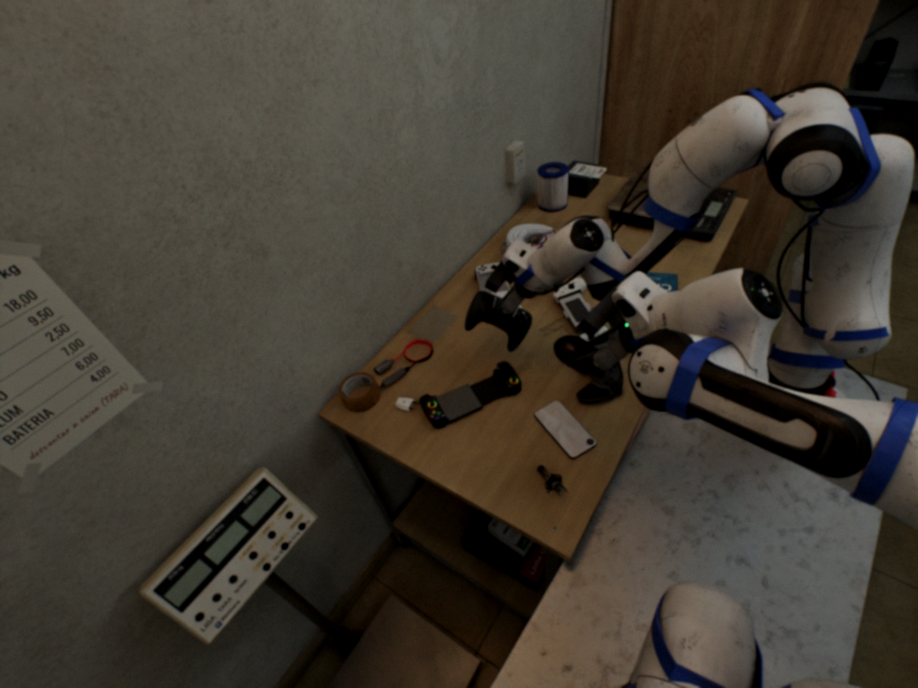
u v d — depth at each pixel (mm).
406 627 1565
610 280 954
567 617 882
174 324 838
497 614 1623
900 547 1619
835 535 925
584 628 867
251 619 1288
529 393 1176
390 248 1248
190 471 969
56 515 782
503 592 1518
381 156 1112
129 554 917
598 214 1675
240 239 888
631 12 1817
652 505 1006
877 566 1588
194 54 723
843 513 951
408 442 1120
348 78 965
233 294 914
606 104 2086
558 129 1824
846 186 681
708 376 513
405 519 1722
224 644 1231
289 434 1170
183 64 716
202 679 1207
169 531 975
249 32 778
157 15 669
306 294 1065
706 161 749
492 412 1150
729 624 518
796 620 838
